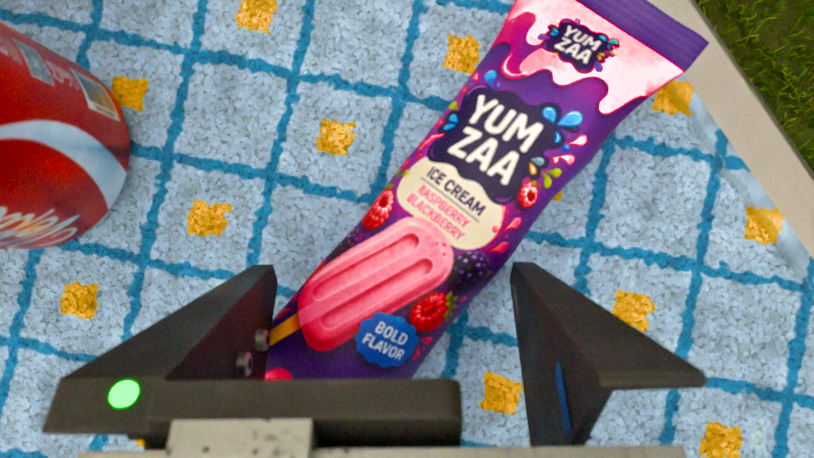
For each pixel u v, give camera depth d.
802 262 0.225
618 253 0.226
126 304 0.229
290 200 0.230
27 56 0.173
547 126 0.195
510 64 0.203
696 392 0.223
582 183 0.228
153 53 0.234
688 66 0.204
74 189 0.195
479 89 0.203
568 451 0.108
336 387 0.110
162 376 0.117
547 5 0.210
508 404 0.224
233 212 0.230
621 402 0.224
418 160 0.204
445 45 0.231
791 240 0.225
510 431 0.224
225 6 0.234
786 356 0.223
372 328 0.195
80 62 0.234
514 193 0.196
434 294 0.194
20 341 0.229
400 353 0.196
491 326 0.226
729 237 0.226
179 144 0.232
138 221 0.231
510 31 0.210
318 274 0.206
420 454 0.108
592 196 0.227
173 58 0.233
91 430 0.111
